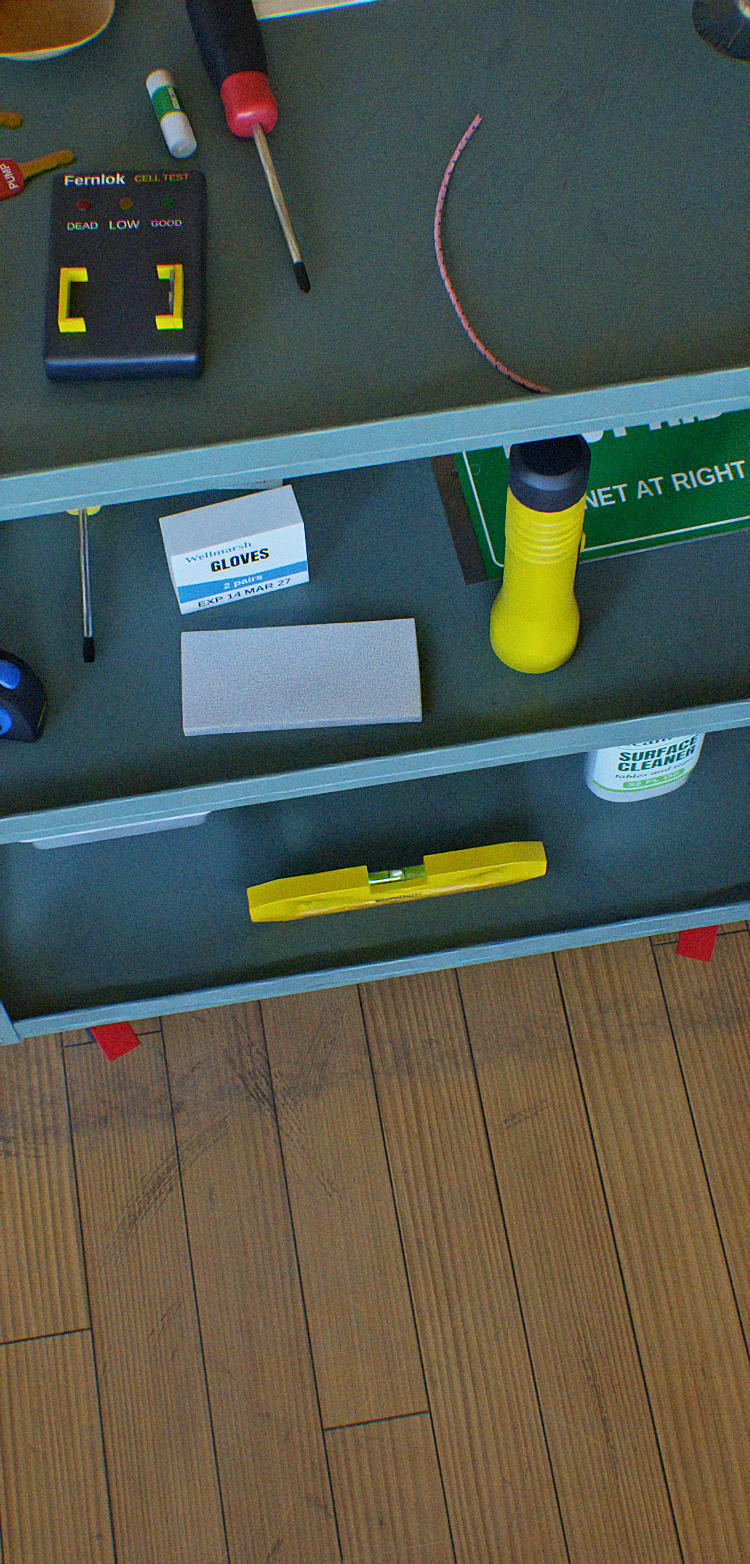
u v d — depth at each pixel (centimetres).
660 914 164.2
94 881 166.3
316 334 103.1
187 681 133.5
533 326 103.1
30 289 104.6
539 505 117.9
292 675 133.6
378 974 162.3
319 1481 160.4
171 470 98.7
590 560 137.7
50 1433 162.3
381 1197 169.7
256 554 133.0
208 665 134.0
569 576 126.3
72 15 111.9
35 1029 160.7
